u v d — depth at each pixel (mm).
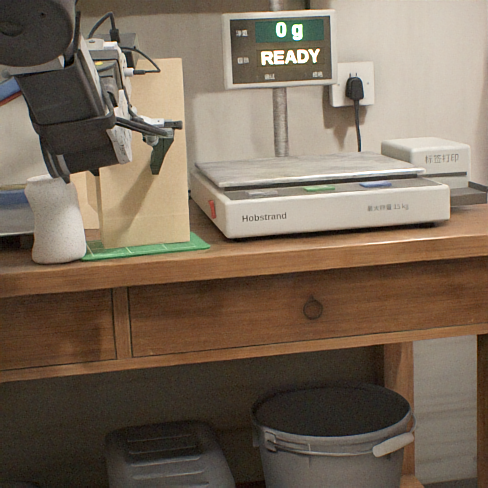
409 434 1623
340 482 1604
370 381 2097
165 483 1596
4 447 1979
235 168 1593
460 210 1557
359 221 1398
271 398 1802
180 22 1894
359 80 1915
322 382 1846
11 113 1867
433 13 1980
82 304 1314
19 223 1468
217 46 1915
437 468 2162
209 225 1528
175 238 1387
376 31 1966
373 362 2091
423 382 2120
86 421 2000
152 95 1347
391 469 1644
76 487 2021
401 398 1752
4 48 822
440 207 1416
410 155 1576
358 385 1831
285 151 1738
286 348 1377
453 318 1415
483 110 2036
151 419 2024
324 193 1387
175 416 2032
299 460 1609
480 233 1369
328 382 1846
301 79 1699
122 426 2015
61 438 1997
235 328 1359
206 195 1541
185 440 1768
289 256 1319
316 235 1408
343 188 1421
